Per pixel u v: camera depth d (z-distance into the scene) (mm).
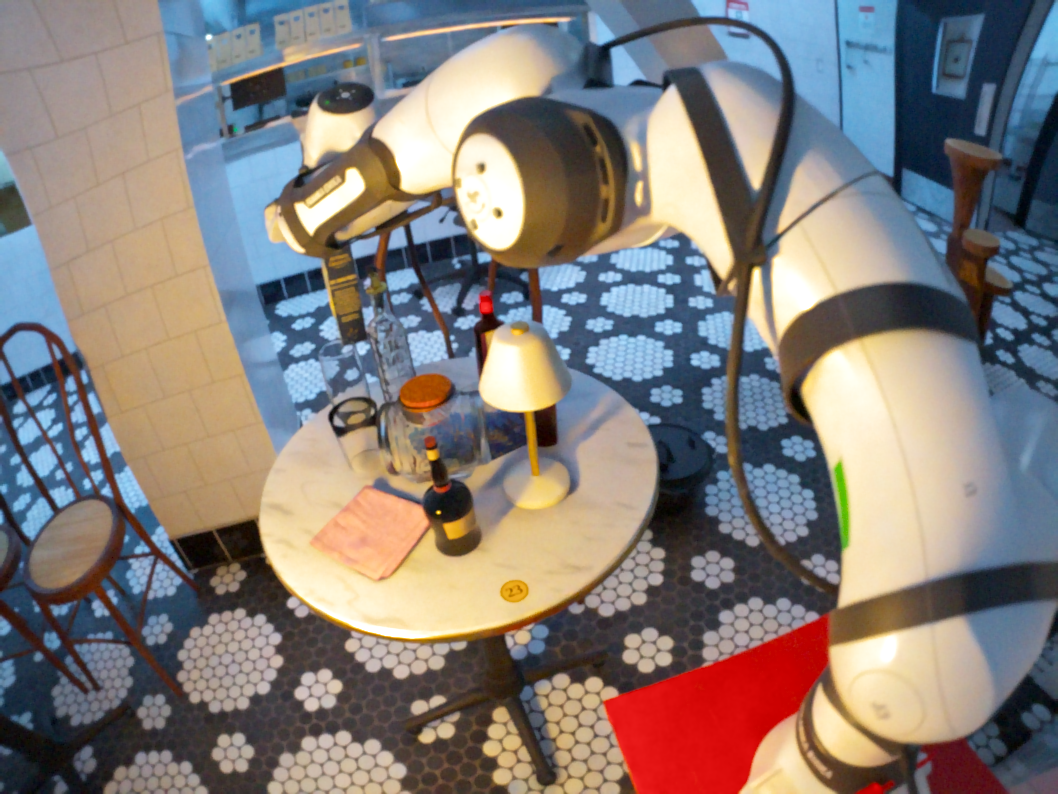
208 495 1593
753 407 2145
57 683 1278
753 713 504
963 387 199
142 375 1336
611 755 1170
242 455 1564
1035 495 190
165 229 1171
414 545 748
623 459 850
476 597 677
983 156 1553
